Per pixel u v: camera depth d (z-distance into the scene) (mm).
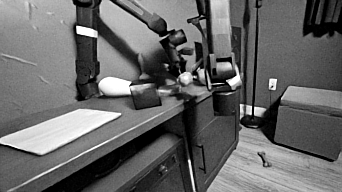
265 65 1409
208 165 727
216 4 293
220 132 791
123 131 302
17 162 221
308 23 1065
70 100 574
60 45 522
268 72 1418
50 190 279
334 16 930
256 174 902
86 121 332
